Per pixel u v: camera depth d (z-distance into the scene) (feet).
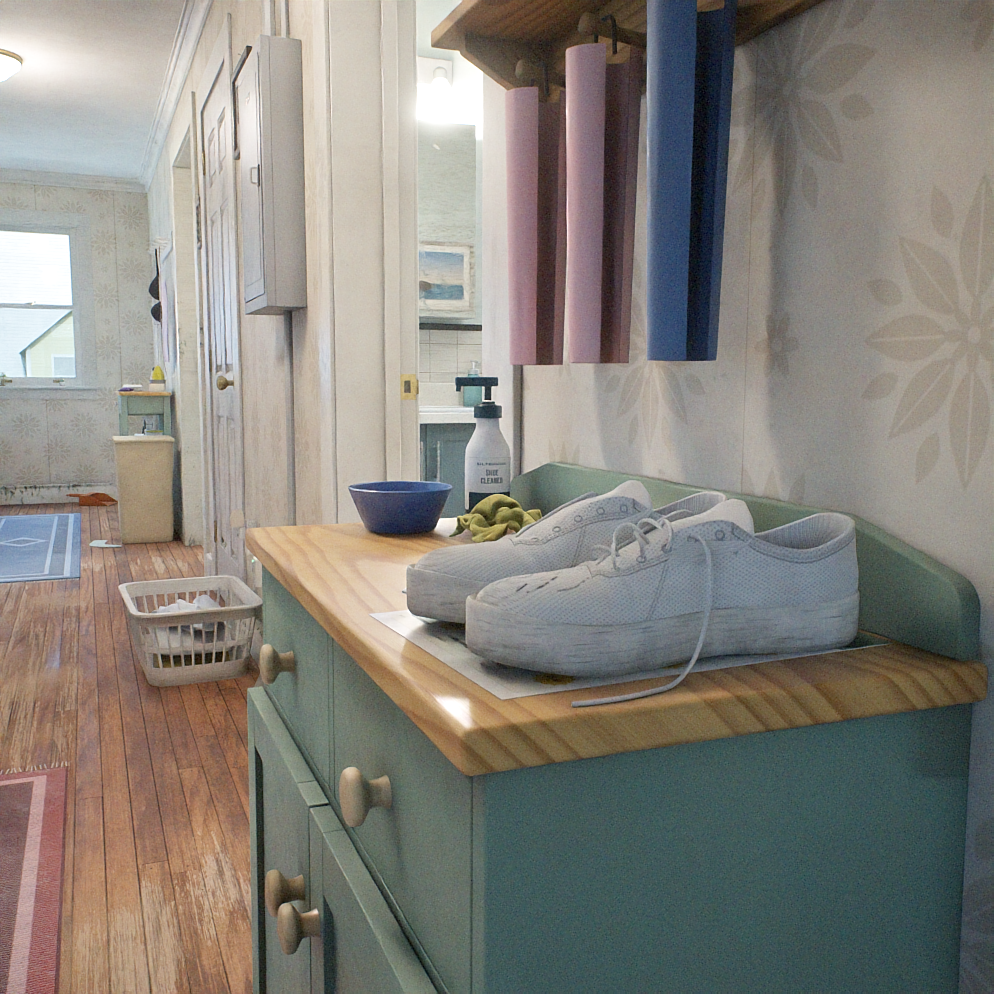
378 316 7.433
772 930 1.922
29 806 7.445
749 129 2.751
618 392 3.477
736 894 1.881
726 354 2.885
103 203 25.213
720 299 2.903
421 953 2.036
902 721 1.987
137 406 20.330
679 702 1.753
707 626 1.993
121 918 5.950
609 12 3.330
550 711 1.695
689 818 1.823
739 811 1.863
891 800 1.998
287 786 3.048
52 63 16.076
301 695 3.129
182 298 18.538
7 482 25.097
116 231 25.389
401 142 7.358
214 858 6.678
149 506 19.281
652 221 2.661
